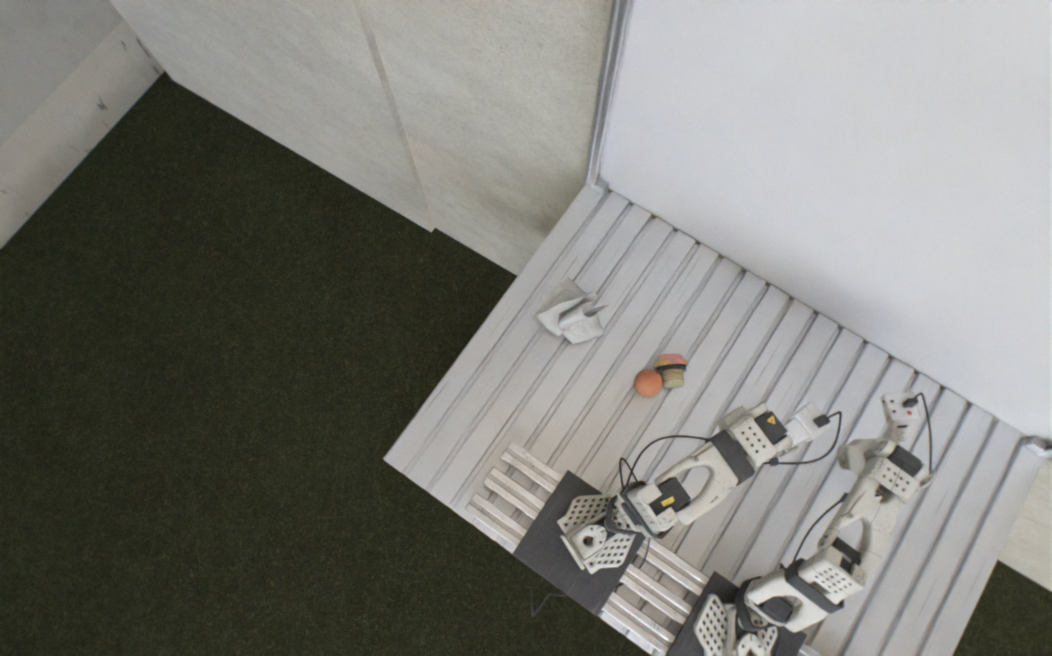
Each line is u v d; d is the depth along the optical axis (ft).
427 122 4.658
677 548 3.163
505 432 3.363
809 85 2.270
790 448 2.367
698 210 3.340
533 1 2.962
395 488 5.933
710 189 3.127
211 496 5.952
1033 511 4.477
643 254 3.578
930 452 2.467
